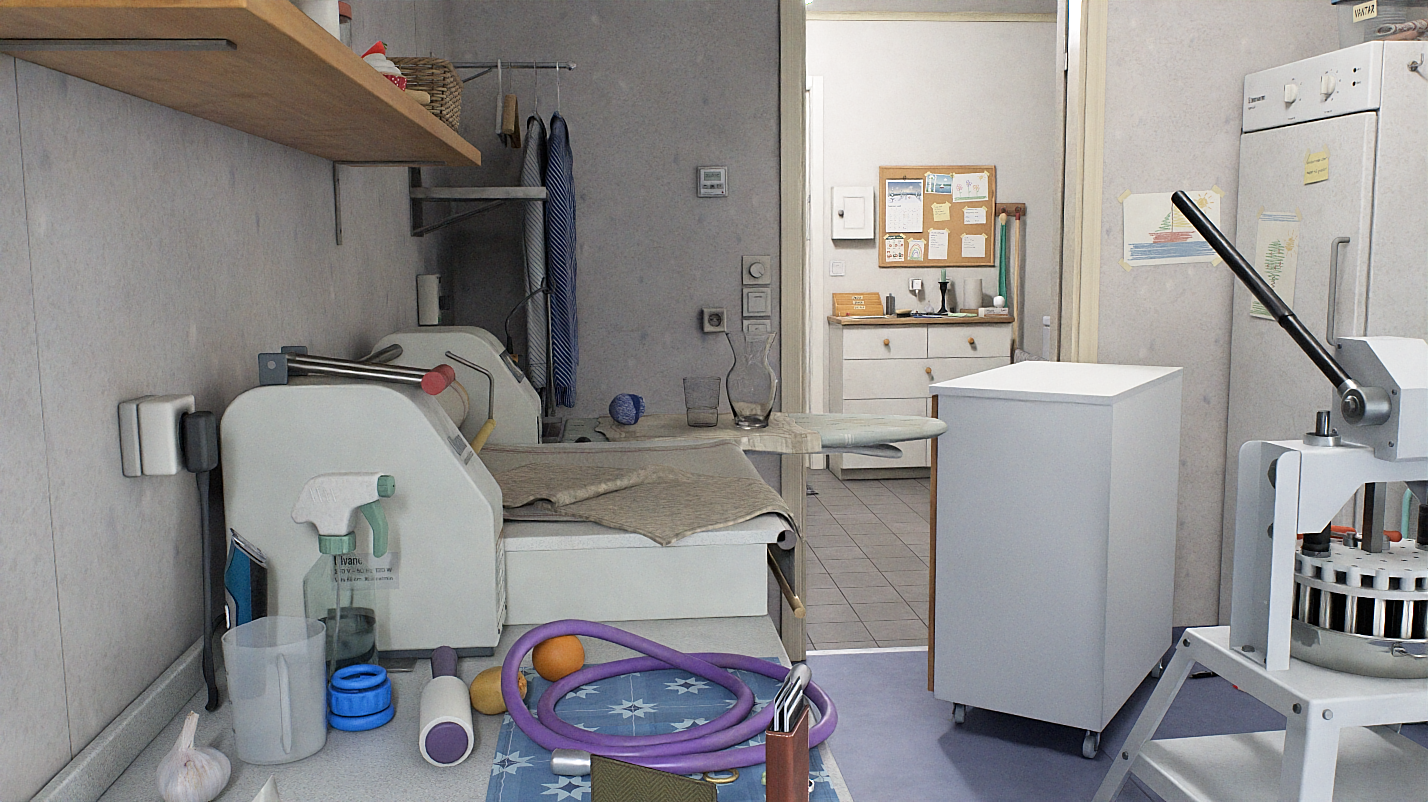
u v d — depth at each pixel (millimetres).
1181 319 3588
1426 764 2088
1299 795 1725
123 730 1004
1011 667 2960
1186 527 3674
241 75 973
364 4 2184
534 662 1192
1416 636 1808
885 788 2751
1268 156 3361
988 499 2943
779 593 3584
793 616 3584
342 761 1024
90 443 990
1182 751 2156
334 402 1231
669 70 3362
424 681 1214
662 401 3479
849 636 3832
